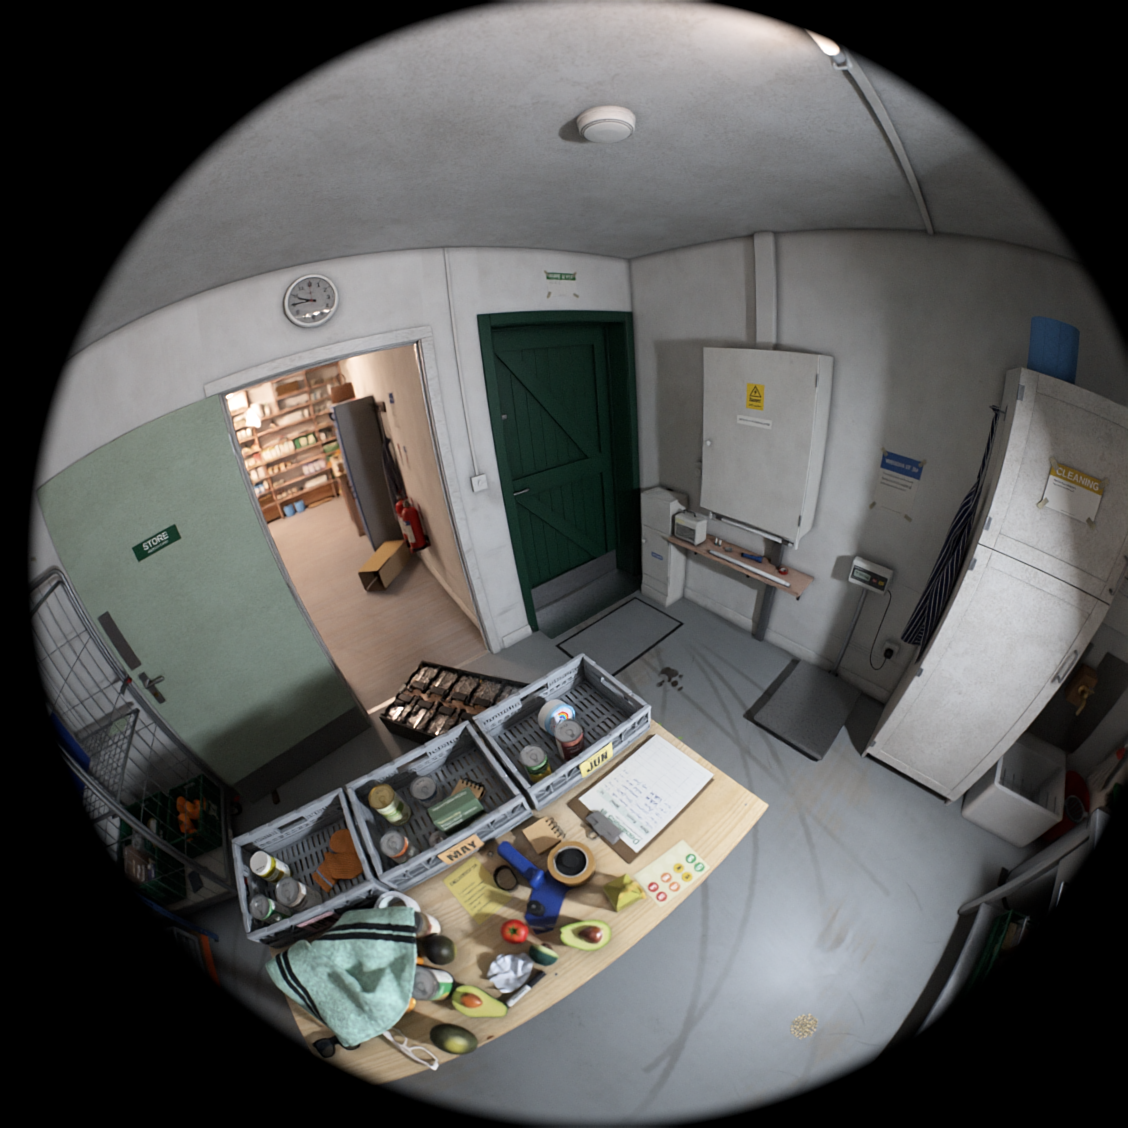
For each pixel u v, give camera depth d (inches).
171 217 11.73
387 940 18.10
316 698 66.77
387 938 18.24
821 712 72.26
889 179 23.39
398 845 25.84
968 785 43.31
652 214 49.71
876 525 65.03
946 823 45.12
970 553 40.28
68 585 23.20
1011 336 31.49
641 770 37.12
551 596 120.26
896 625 67.54
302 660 62.97
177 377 34.15
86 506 24.18
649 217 51.24
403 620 116.85
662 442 102.29
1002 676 36.91
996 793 38.29
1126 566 17.67
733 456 76.59
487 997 16.63
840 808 55.43
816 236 48.50
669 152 28.33
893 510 61.03
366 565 132.48
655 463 107.54
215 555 45.54
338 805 29.72
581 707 44.87
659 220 52.70
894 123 13.02
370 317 53.53
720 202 42.49
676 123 22.09
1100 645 29.93
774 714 74.08
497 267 64.09
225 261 26.93
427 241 50.04
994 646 37.52
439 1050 12.17
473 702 80.35
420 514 121.38
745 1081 17.58
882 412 55.77
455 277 59.95
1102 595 21.93
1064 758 34.93
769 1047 21.99
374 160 21.35
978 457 44.26
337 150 17.24
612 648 101.69
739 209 44.46
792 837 52.91
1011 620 34.66
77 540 23.47
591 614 115.07
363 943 17.18
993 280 29.39
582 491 114.57
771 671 89.21
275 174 16.17
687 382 87.63
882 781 57.69
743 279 64.16
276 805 56.92
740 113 18.89
